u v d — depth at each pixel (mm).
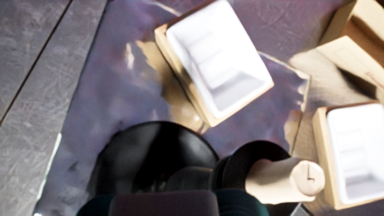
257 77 812
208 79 804
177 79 813
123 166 768
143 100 792
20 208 717
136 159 776
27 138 731
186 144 800
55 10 764
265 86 804
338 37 861
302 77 885
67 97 756
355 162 874
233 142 831
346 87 912
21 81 737
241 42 805
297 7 898
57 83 753
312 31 903
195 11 794
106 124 770
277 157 581
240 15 861
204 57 806
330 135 840
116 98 779
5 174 716
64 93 755
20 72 738
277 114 862
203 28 810
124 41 792
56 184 737
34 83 743
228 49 818
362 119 881
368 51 936
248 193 280
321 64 901
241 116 841
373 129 877
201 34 809
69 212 738
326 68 903
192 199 205
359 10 902
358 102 872
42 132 739
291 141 865
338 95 905
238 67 821
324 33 910
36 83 744
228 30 808
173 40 763
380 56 943
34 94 741
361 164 878
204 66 801
